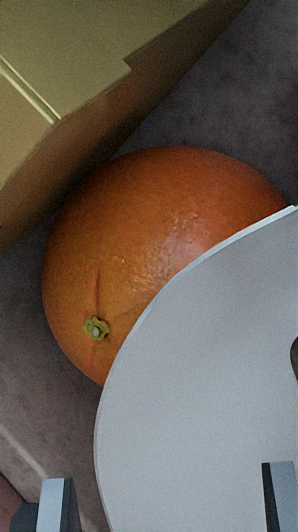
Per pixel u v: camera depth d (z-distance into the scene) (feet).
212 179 1.228
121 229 1.213
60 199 1.372
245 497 1.277
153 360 1.109
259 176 1.276
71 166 1.209
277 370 1.243
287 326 1.204
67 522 0.909
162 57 1.094
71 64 0.871
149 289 1.198
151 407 1.174
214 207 1.209
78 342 1.262
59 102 0.840
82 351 1.264
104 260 1.217
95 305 1.231
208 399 1.228
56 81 0.851
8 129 0.845
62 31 0.887
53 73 0.854
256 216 1.223
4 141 0.851
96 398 1.418
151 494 1.236
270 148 1.338
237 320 1.167
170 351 1.118
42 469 1.322
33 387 1.375
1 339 1.386
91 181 1.276
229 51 1.314
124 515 1.221
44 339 1.422
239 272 1.086
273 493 0.903
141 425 1.186
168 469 1.239
